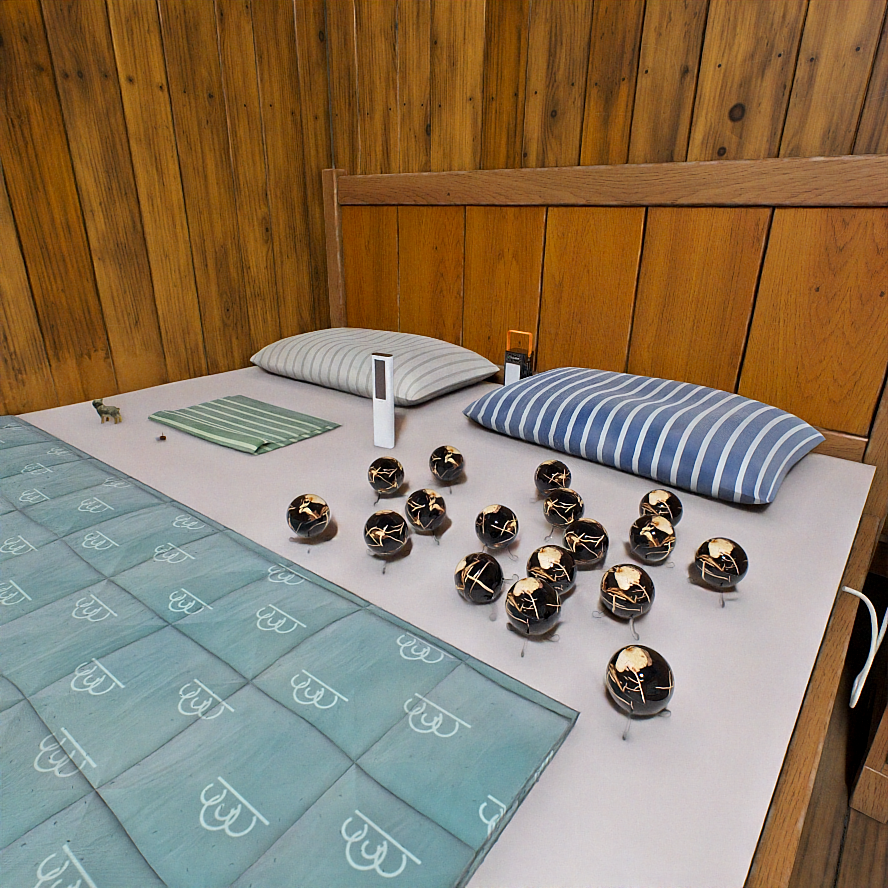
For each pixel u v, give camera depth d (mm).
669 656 586
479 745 454
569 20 1281
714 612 652
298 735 462
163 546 718
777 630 631
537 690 529
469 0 1413
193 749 449
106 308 1436
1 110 1194
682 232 1195
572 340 1418
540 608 560
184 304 1585
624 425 975
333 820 398
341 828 393
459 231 1536
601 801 439
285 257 1792
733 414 972
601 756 475
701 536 805
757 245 1117
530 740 462
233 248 1656
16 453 985
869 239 1009
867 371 1063
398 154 1675
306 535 745
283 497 897
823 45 1027
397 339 1532
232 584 647
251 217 1675
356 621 596
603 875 390
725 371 1217
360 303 1846
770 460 883
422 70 1548
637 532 706
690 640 609
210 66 1489
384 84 1638
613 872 392
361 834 389
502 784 423
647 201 1210
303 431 1156
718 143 1169
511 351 1354
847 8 995
